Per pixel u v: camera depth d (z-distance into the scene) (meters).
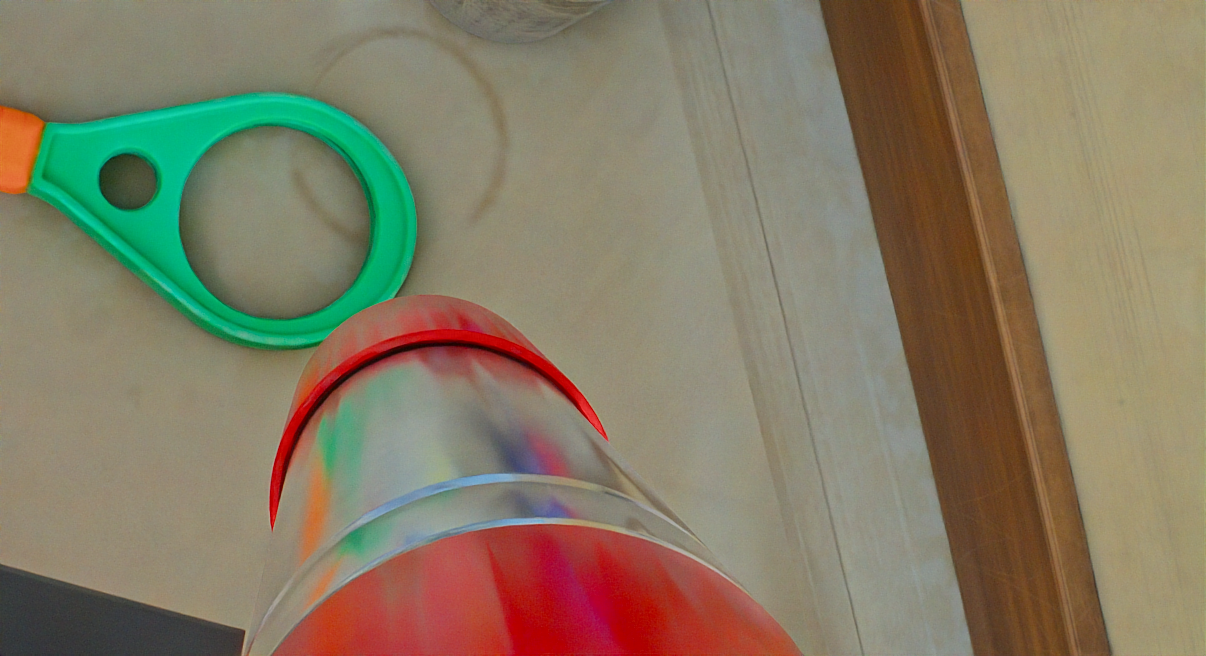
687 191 0.455
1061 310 0.427
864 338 0.470
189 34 0.410
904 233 0.460
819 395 0.463
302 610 0.070
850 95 0.470
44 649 0.053
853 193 0.473
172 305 0.400
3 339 0.387
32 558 0.384
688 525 0.446
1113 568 0.429
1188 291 0.382
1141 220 0.392
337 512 0.085
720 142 0.460
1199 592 0.399
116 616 0.056
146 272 0.388
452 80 0.434
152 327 0.400
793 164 0.467
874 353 0.471
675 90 0.456
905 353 0.475
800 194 0.467
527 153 0.439
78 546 0.389
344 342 0.158
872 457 0.468
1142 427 0.407
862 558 0.464
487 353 0.139
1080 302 0.419
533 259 0.437
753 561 0.451
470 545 0.067
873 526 0.466
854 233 0.472
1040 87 0.415
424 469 0.085
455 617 0.058
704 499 0.448
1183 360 0.388
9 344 0.387
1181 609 0.406
